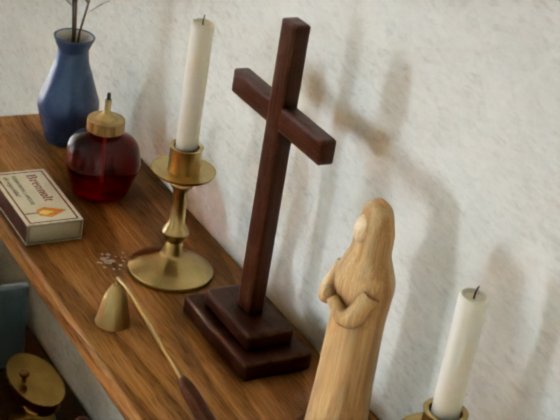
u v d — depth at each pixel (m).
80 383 1.854
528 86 1.008
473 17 1.055
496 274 1.064
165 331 1.294
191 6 1.457
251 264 1.257
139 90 1.592
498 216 1.054
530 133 1.012
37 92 1.878
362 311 1.076
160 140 1.558
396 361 1.195
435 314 1.138
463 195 1.089
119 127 1.467
